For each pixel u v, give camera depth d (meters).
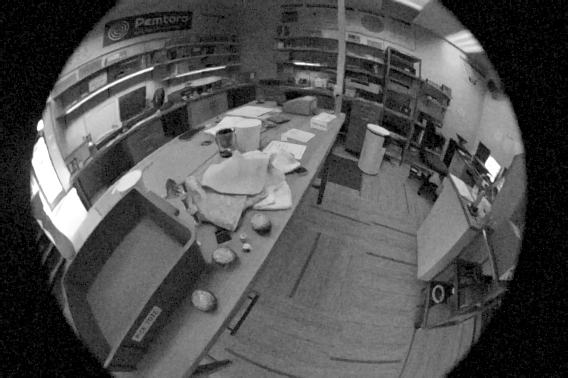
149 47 1.138
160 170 0.560
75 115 0.579
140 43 0.950
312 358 0.642
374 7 1.018
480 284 0.316
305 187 0.498
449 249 0.652
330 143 0.727
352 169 2.149
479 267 0.424
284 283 1.089
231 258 0.295
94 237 0.211
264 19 1.982
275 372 0.564
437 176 2.200
